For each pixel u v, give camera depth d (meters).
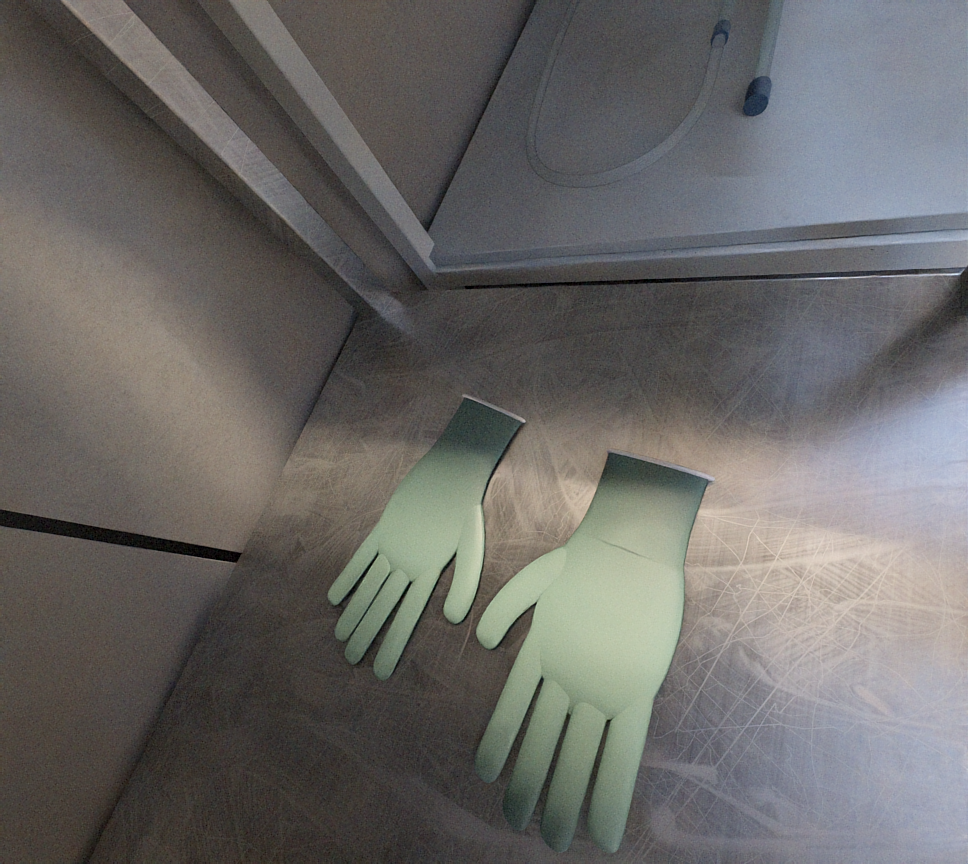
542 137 0.580
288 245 0.443
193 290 0.402
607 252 0.465
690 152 0.454
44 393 0.327
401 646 0.324
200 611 0.450
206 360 0.420
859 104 0.390
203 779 0.356
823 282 0.307
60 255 0.323
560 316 0.398
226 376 0.438
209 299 0.415
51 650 0.352
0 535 0.317
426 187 0.647
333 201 0.515
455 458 0.371
